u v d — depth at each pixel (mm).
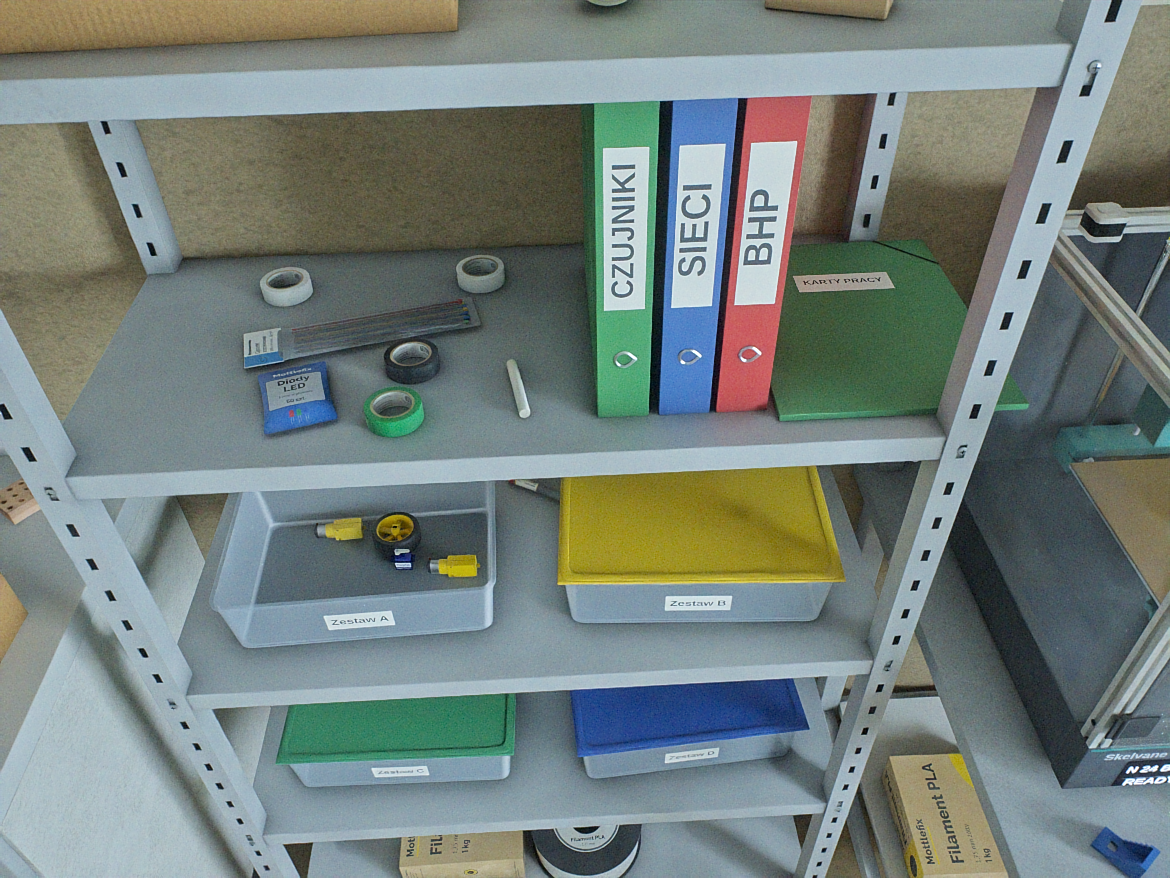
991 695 1116
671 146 716
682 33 657
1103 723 925
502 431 885
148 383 951
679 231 766
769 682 1390
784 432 877
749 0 711
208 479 857
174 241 1115
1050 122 664
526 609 1174
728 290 807
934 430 876
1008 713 1097
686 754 1355
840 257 1100
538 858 1652
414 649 1131
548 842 1608
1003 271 745
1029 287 757
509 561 1235
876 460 885
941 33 648
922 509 936
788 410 889
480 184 1098
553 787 1375
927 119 1073
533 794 1367
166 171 1068
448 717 1355
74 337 1213
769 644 1128
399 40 656
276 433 888
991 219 1165
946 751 1729
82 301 1177
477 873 1606
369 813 1349
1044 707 1040
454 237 1143
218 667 1116
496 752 1310
